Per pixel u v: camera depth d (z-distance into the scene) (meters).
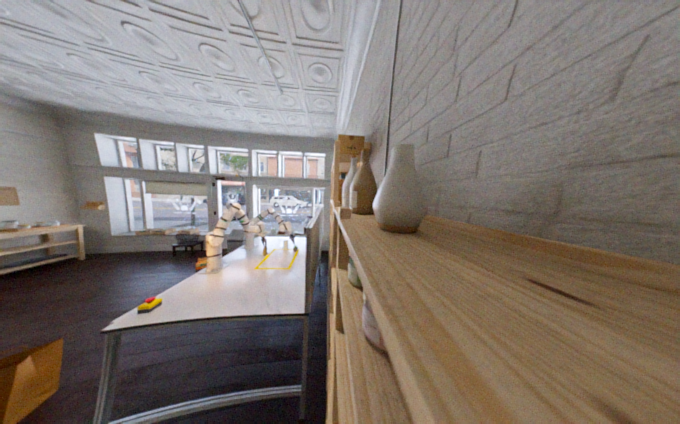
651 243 0.193
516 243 0.271
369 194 0.629
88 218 4.029
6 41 2.189
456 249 0.254
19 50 2.260
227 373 1.476
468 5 0.418
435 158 0.474
